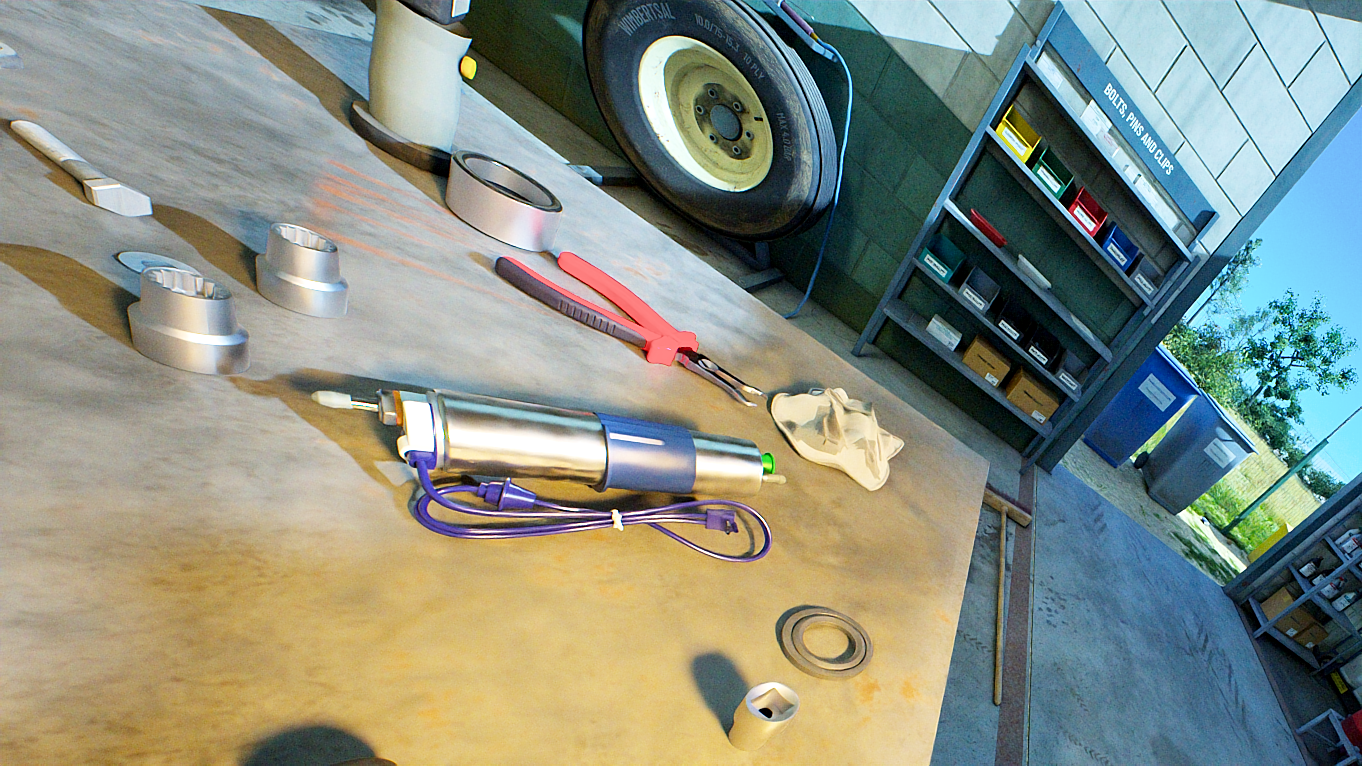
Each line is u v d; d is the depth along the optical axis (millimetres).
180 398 260
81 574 208
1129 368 3074
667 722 316
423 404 291
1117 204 2567
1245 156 2510
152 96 339
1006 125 2134
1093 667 2283
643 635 338
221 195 330
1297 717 3808
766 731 320
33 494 212
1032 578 2408
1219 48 2262
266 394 283
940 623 543
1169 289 2573
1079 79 2258
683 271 623
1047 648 2128
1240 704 3199
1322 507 4207
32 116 290
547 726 277
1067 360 2966
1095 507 3659
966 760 1485
